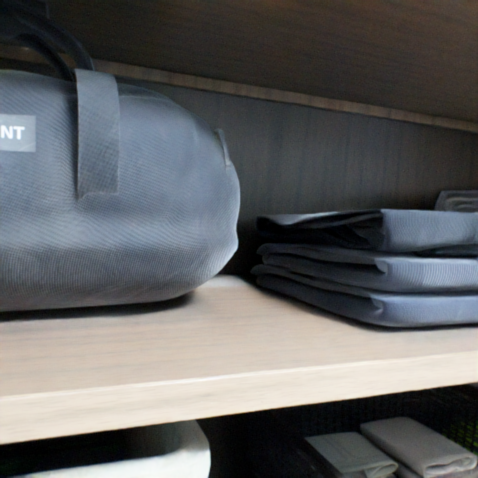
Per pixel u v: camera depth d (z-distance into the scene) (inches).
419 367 12.64
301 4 15.56
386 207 30.69
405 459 21.51
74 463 14.52
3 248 12.00
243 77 24.53
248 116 26.44
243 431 27.83
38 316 14.94
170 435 13.31
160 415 9.92
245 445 27.95
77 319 14.82
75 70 13.44
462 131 32.75
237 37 18.88
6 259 12.15
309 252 18.75
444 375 13.03
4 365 10.44
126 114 13.72
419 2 14.92
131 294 14.78
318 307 18.64
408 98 27.06
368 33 17.72
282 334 14.27
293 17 16.64
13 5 15.29
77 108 13.06
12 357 11.00
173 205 14.14
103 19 17.73
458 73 21.92
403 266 14.24
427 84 24.02
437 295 15.74
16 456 15.27
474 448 23.96
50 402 9.04
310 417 25.00
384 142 30.23
